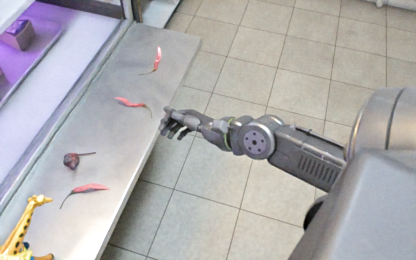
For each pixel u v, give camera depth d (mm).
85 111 917
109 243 1456
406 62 2147
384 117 227
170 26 2285
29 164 787
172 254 1437
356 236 132
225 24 2313
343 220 136
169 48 1068
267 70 2073
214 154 1721
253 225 1517
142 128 890
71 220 745
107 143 861
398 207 139
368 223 135
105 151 847
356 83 2030
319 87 2004
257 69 2076
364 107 240
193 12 2377
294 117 1871
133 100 943
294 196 1603
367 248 130
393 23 2370
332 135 1809
